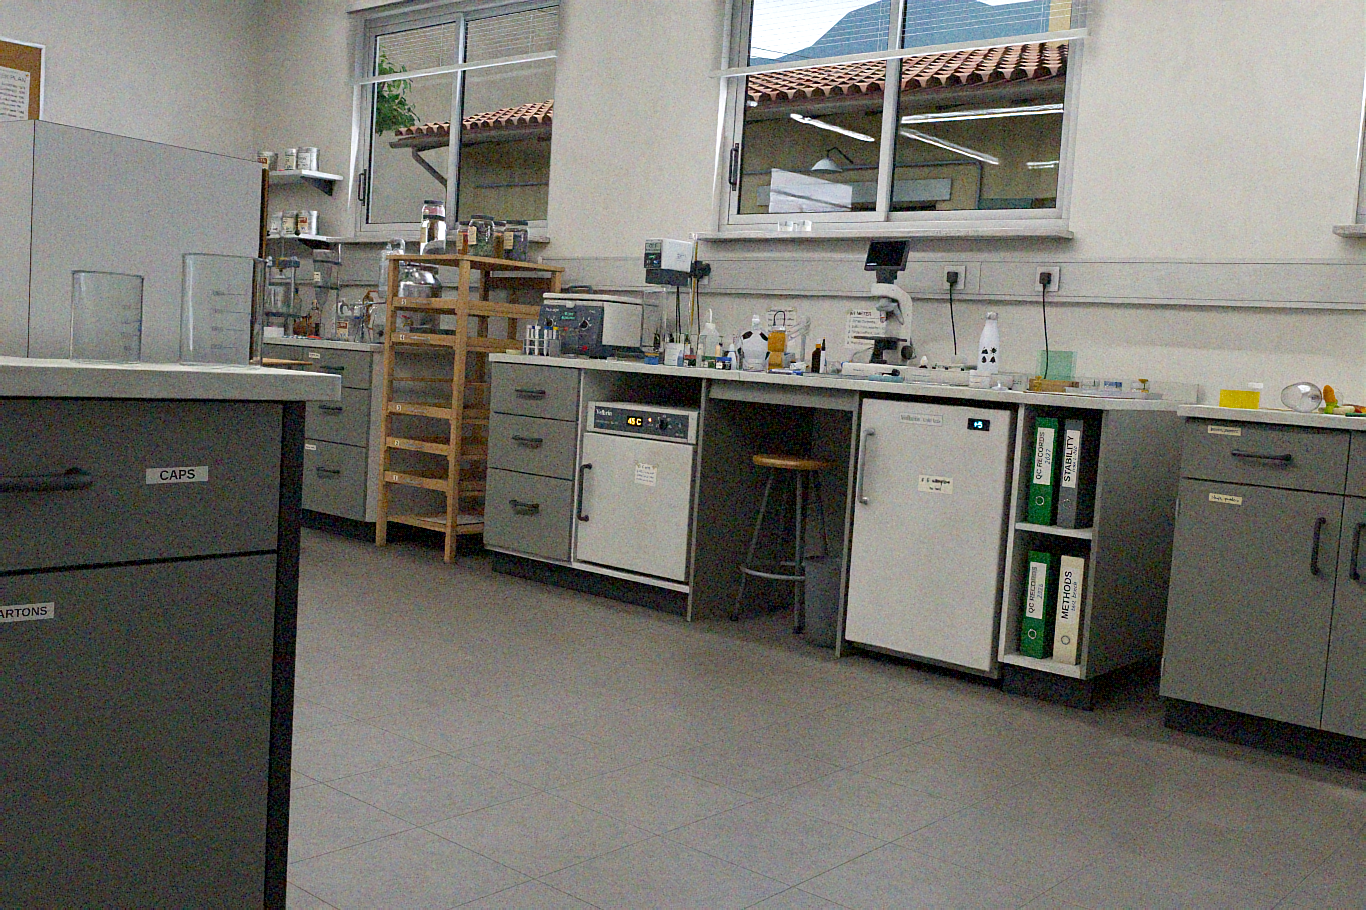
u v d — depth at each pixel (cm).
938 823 275.6
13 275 142.4
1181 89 423.2
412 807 265.1
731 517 479.5
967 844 264.4
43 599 130.0
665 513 474.2
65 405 129.8
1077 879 249.5
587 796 278.4
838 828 268.9
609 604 489.2
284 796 153.6
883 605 415.1
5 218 142.9
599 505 495.7
